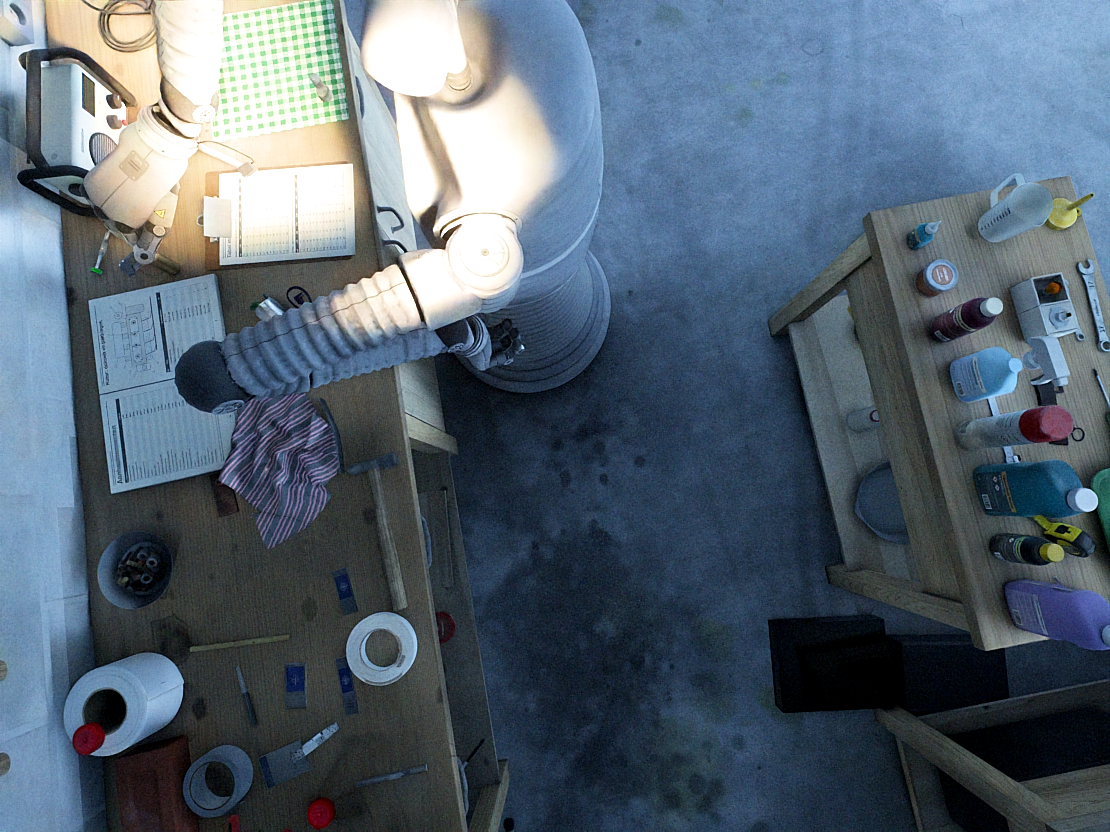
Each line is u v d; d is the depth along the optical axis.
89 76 1.265
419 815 1.188
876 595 1.772
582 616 2.106
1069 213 1.373
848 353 2.043
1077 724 1.795
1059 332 1.304
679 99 2.361
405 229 1.959
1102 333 1.363
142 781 1.148
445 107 0.951
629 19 2.408
